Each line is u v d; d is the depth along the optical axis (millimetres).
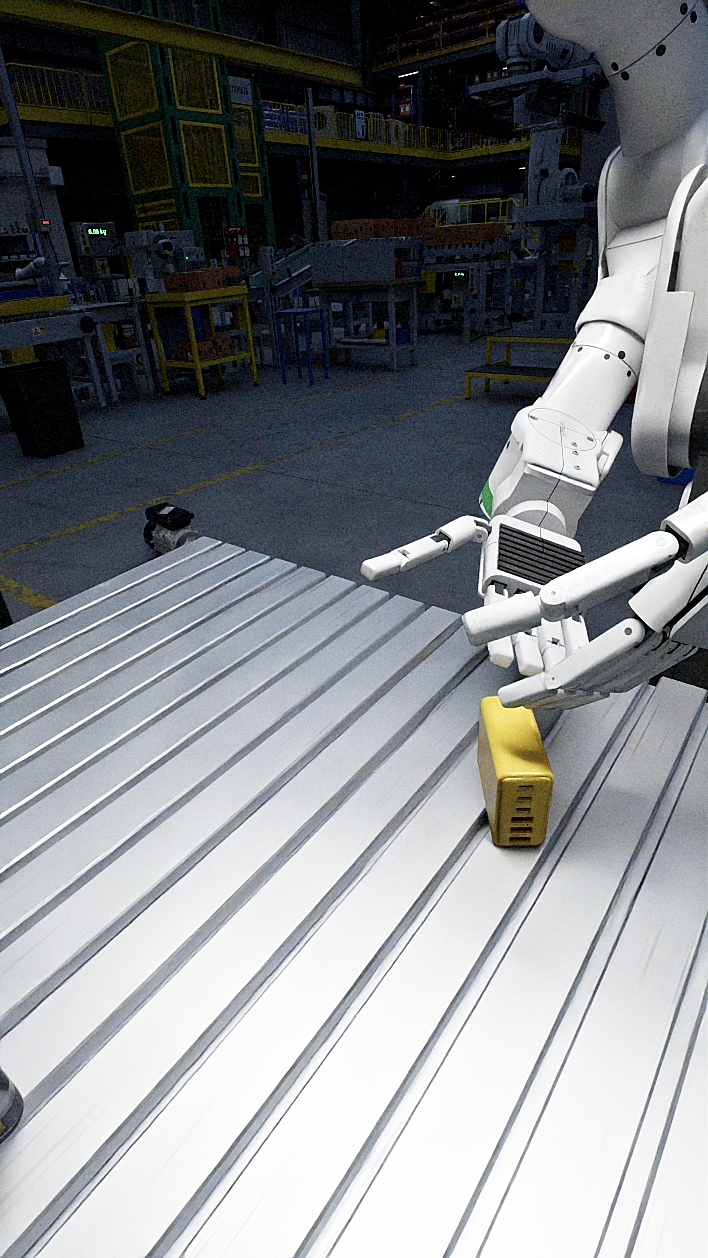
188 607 649
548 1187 233
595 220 6745
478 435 3877
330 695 506
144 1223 231
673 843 363
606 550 2375
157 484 3427
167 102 14510
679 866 350
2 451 4313
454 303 7013
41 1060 283
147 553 2620
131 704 512
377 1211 230
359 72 6033
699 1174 233
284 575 710
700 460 561
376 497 3029
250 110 16934
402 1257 219
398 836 381
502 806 349
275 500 3082
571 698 351
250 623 622
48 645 600
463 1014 301
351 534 2657
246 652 568
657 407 546
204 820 401
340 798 419
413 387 5306
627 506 2740
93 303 5521
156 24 4430
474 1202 234
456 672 522
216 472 3548
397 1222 227
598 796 398
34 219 5139
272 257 6009
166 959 322
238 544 2641
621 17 499
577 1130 248
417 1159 243
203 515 2966
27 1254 233
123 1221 231
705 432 543
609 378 594
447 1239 222
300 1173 242
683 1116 249
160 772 441
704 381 529
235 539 2689
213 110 15474
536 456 495
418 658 551
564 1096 258
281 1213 231
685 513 235
